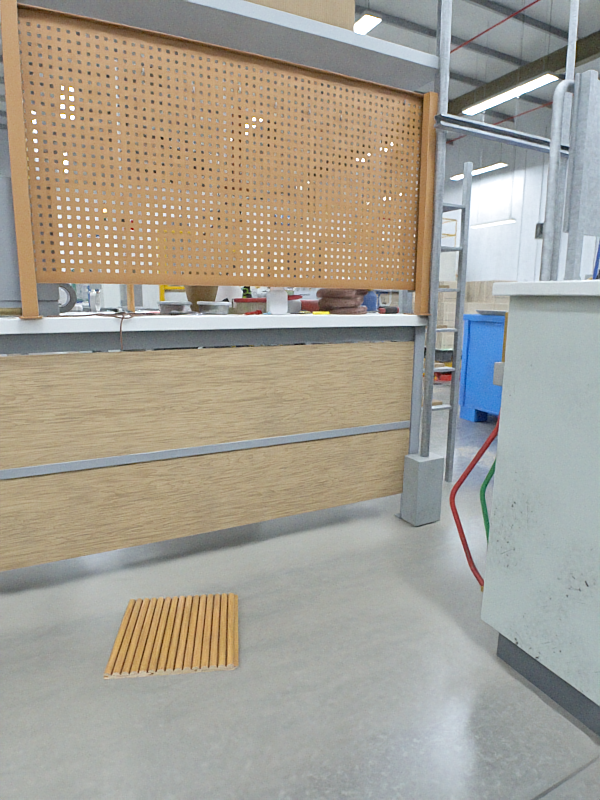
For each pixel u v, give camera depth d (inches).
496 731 43.35
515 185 667.27
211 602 61.23
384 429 82.01
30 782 37.91
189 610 59.64
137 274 61.21
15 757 40.05
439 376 242.46
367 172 72.85
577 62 445.63
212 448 69.12
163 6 57.23
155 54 57.55
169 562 71.89
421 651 53.79
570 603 43.12
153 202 60.52
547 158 619.99
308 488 77.64
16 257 56.57
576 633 42.76
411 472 83.22
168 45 57.99
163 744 41.83
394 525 84.64
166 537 68.62
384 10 418.61
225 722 44.25
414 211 77.75
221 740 42.37
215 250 64.99
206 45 59.56
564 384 42.13
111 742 41.87
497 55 484.83
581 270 593.23
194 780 38.60
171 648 52.80
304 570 70.20
